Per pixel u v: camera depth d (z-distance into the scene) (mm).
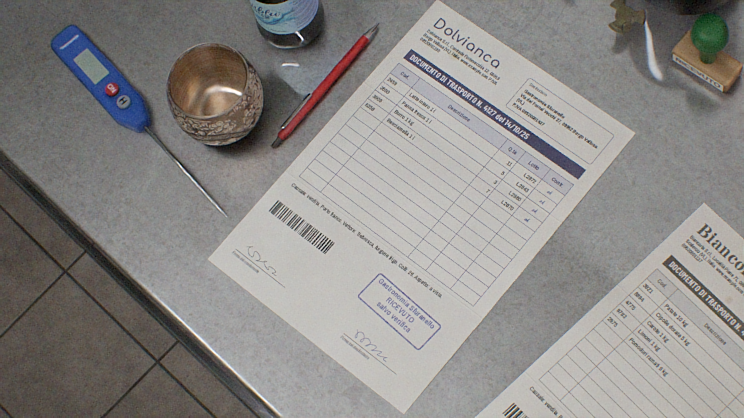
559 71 1357
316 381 1286
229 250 1336
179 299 1328
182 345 2066
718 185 1300
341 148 1357
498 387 1264
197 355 2034
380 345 1289
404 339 1288
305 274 1320
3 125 1411
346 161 1352
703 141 1316
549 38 1369
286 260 1326
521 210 1314
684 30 1355
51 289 2315
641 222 1298
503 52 1369
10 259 2342
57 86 1418
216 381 2230
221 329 1313
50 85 1419
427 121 1355
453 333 1284
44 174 1388
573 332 1271
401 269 1310
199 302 1324
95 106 1405
